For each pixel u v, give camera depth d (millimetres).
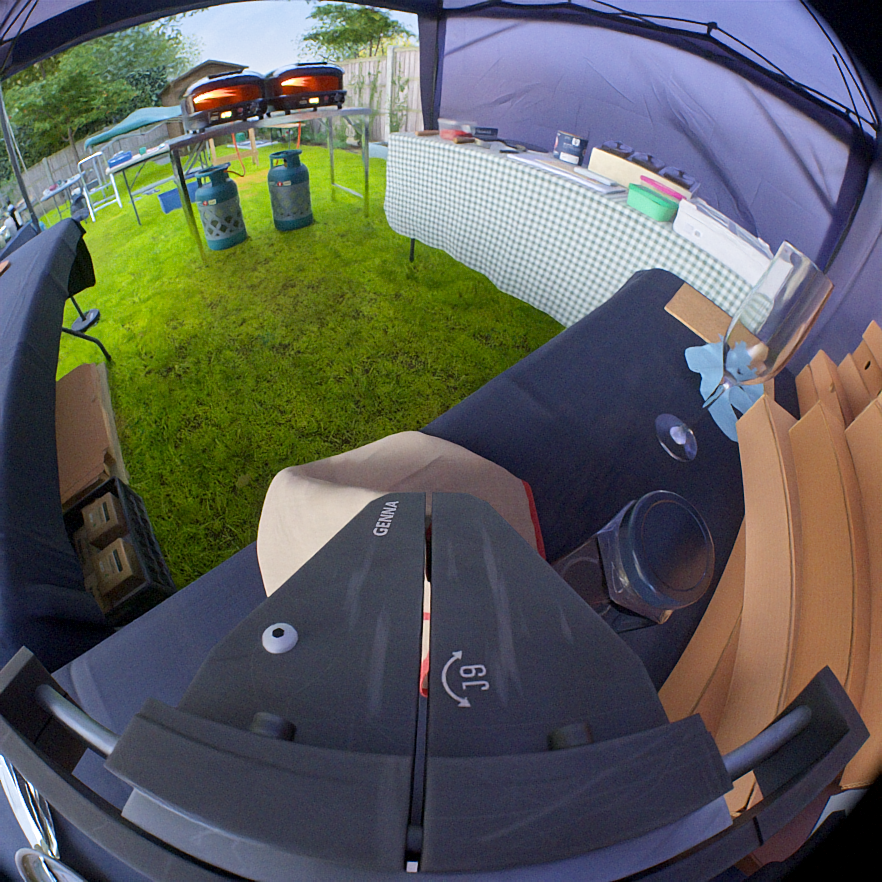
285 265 1850
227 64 4387
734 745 74
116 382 1283
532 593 56
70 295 1153
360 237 2085
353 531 78
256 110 1331
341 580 62
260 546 190
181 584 819
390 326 1523
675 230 782
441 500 90
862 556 63
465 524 79
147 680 148
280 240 2051
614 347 354
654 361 347
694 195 945
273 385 1287
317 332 1473
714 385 316
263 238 2084
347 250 1979
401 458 250
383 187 2844
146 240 2301
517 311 1655
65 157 4485
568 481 249
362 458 262
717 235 669
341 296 1661
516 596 56
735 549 202
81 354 1398
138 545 737
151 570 738
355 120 4006
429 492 231
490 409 288
